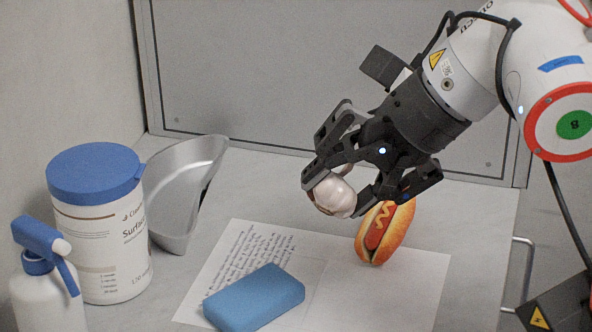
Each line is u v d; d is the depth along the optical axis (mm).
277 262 1175
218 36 1306
